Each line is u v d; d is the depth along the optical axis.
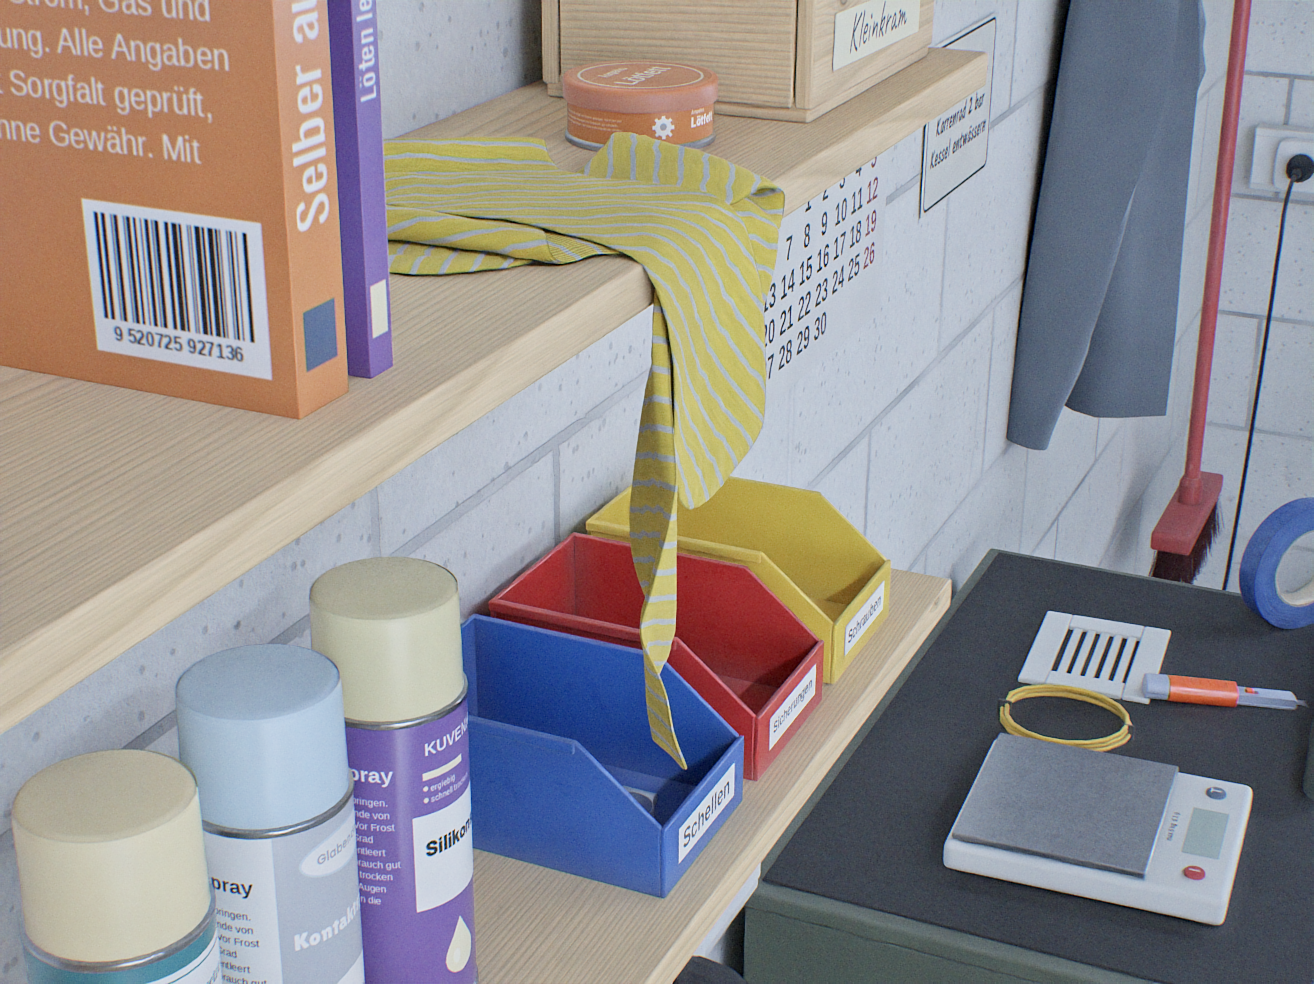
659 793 1.064
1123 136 2.122
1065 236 2.167
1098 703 1.835
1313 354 3.365
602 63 0.990
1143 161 2.128
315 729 0.753
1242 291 3.377
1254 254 3.347
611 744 1.085
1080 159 2.139
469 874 0.889
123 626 0.521
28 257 0.647
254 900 0.767
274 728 0.742
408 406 0.637
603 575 1.196
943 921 1.533
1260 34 3.221
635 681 1.064
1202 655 1.936
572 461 1.230
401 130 0.986
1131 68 2.103
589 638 1.095
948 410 2.021
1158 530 2.909
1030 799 1.624
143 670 0.868
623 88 0.936
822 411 1.656
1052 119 2.143
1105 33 2.100
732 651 1.177
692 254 0.808
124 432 0.614
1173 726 1.809
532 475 1.183
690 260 0.806
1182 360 3.337
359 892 0.865
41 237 0.642
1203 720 1.820
